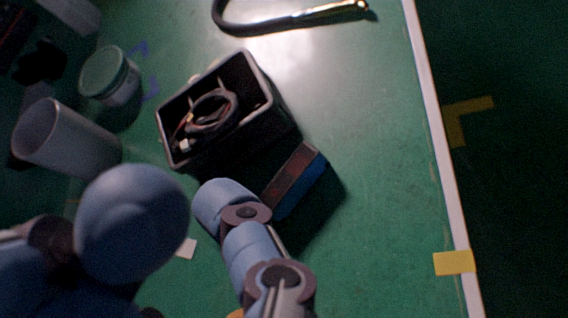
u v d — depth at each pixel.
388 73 0.393
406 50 0.393
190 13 0.566
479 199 1.054
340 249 0.350
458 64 1.217
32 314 0.081
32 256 0.075
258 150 0.411
